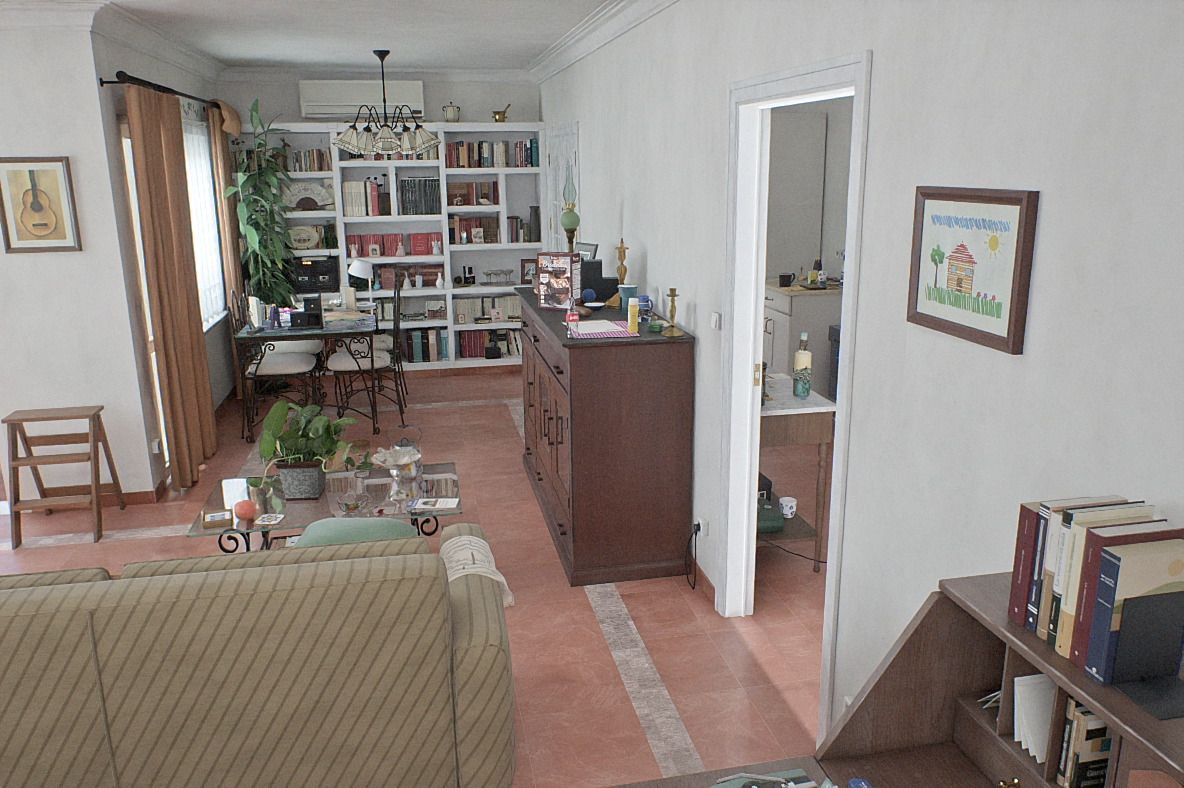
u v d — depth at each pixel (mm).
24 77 4405
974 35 1863
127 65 4996
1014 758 1518
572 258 4440
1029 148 1720
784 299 6665
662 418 3896
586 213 6082
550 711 3082
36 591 2174
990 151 1836
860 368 2436
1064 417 1670
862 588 2500
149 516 4832
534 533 4563
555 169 7338
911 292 2120
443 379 7828
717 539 3682
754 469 3566
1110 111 1515
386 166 7783
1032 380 1752
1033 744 1498
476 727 2397
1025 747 1525
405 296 8082
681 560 4077
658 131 4236
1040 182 1695
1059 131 1637
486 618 2466
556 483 4379
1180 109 1377
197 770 2267
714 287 3582
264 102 7467
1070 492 1666
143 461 4963
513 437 6158
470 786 2451
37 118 4459
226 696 2235
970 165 1904
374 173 7776
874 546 2418
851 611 2574
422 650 2322
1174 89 1385
